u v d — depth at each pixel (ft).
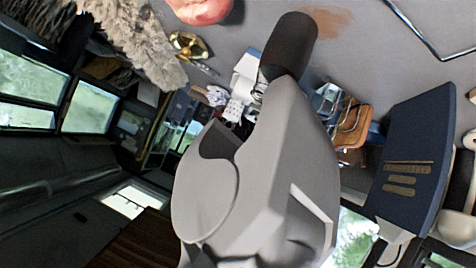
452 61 0.360
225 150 0.459
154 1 0.897
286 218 0.208
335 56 0.824
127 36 1.115
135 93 8.465
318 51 0.858
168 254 3.350
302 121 0.274
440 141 0.463
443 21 0.270
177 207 0.275
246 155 0.240
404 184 0.612
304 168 0.243
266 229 0.173
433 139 0.508
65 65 2.308
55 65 2.190
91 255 2.722
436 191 0.414
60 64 2.210
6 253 0.994
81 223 3.415
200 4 0.557
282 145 0.211
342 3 0.495
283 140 0.216
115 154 8.616
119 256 2.515
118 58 5.122
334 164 0.364
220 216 0.197
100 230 3.678
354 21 0.546
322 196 0.276
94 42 3.453
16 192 2.120
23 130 3.084
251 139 0.257
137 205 6.144
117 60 5.351
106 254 2.372
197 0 0.525
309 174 0.252
